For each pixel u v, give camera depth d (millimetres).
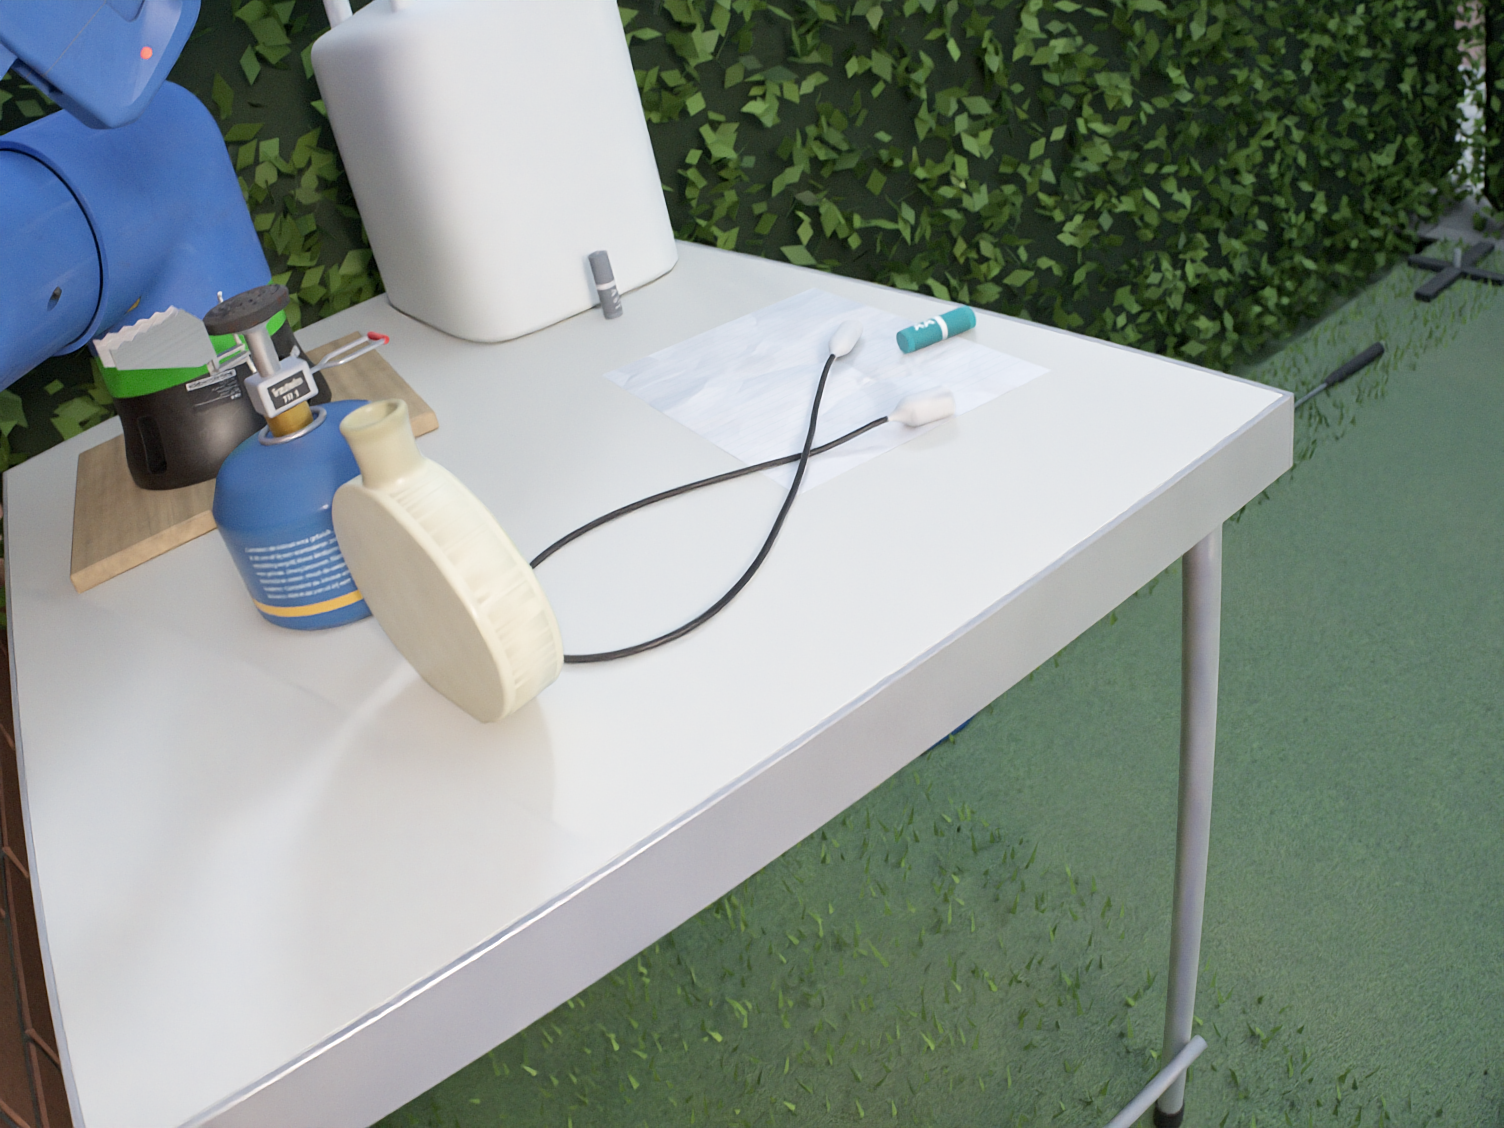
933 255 1542
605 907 365
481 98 744
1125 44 1698
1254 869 1116
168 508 671
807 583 481
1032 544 471
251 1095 304
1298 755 1234
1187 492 498
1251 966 1017
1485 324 2028
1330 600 1450
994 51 1567
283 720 470
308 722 466
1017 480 517
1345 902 1048
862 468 556
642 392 693
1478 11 2188
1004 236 1677
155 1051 321
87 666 548
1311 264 2189
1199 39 1774
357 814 408
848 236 1518
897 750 429
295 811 416
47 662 561
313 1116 320
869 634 442
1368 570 1483
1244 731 1288
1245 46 1924
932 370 635
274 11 956
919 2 1460
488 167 766
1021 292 1756
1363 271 2343
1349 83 2132
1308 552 1549
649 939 382
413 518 390
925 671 424
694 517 548
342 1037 318
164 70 420
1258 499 1688
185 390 675
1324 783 1189
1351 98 2197
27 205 519
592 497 588
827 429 599
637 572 516
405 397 739
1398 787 1154
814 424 598
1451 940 972
